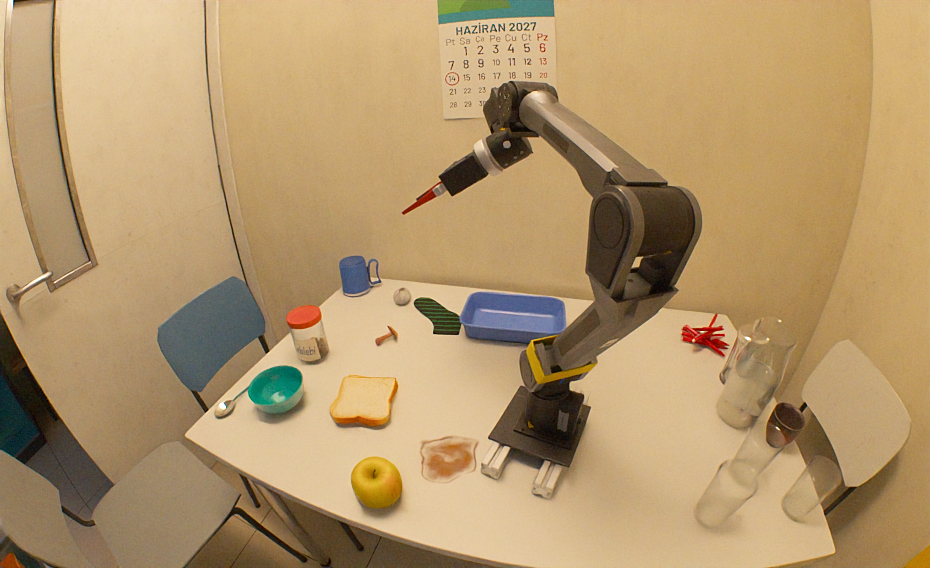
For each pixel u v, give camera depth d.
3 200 0.382
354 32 0.830
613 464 0.507
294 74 0.930
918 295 0.369
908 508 0.247
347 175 1.048
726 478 0.436
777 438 0.441
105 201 0.725
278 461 0.520
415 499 0.473
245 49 0.919
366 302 1.011
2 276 0.405
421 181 0.996
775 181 0.696
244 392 0.667
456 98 0.858
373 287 1.094
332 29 0.837
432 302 0.993
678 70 0.668
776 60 0.553
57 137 0.519
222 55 0.946
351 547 0.979
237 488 1.134
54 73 0.429
